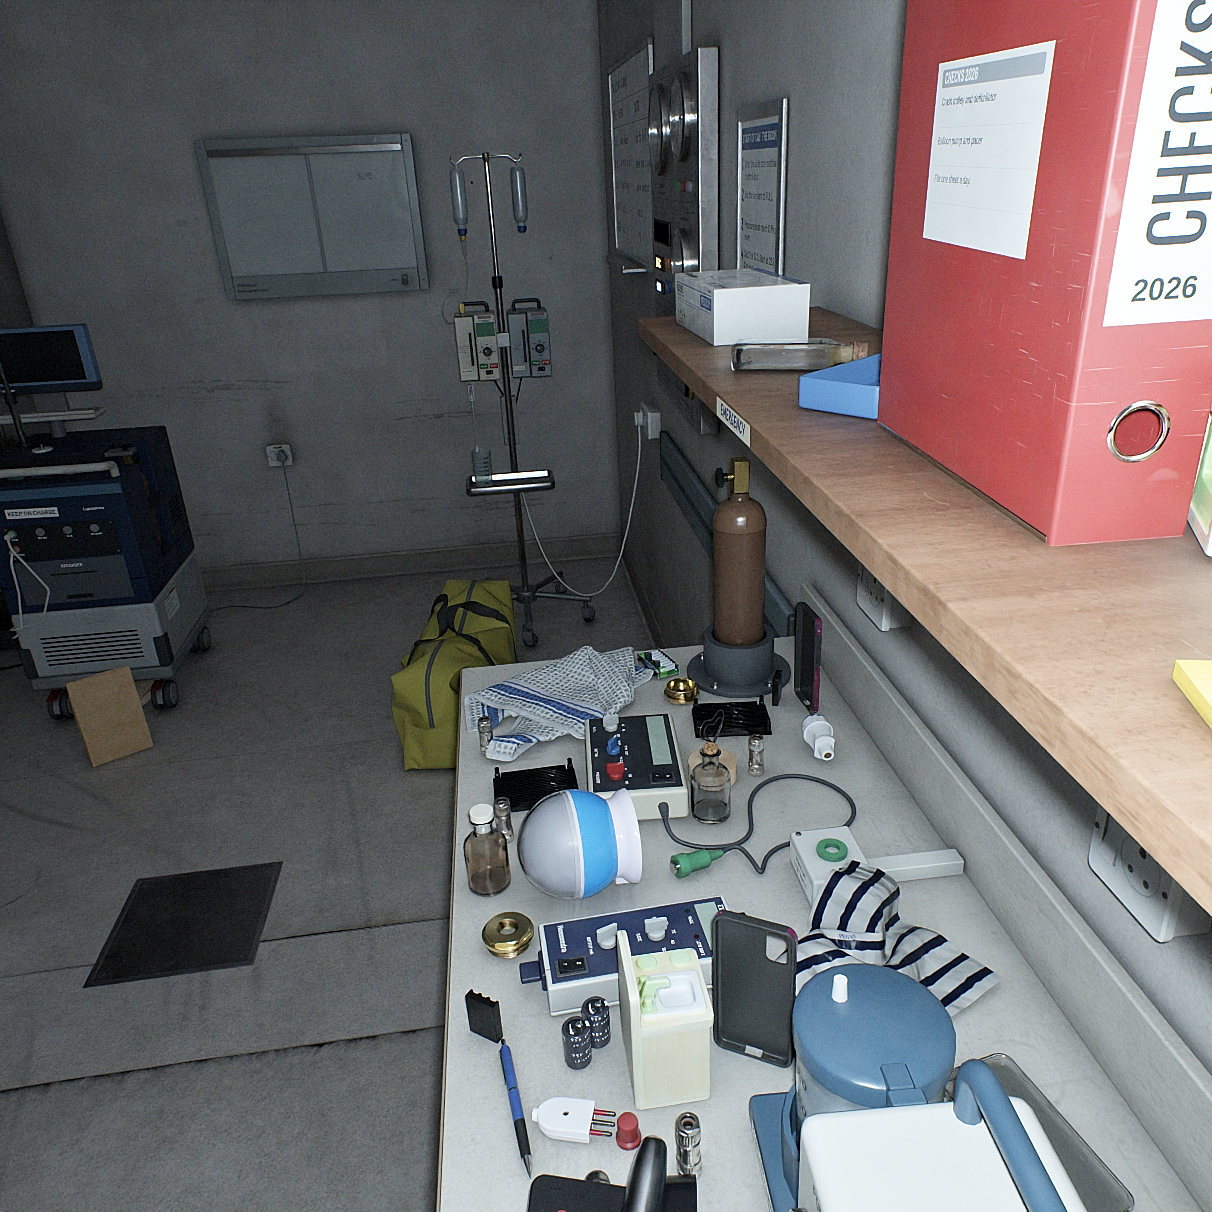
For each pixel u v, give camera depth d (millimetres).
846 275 1364
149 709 3399
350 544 4367
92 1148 1863
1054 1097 850
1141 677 407
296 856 2620
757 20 1677
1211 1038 757
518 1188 795
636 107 2934
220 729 3251
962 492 637
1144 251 484
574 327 4113
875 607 1257
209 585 4358
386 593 4250
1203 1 442
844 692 1471
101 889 2539
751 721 1409
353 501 4290
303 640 3851
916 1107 623
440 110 3732
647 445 3420
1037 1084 862
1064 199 505
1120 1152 804
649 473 3435
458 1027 945
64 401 3361
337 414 4133
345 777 2954
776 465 764
